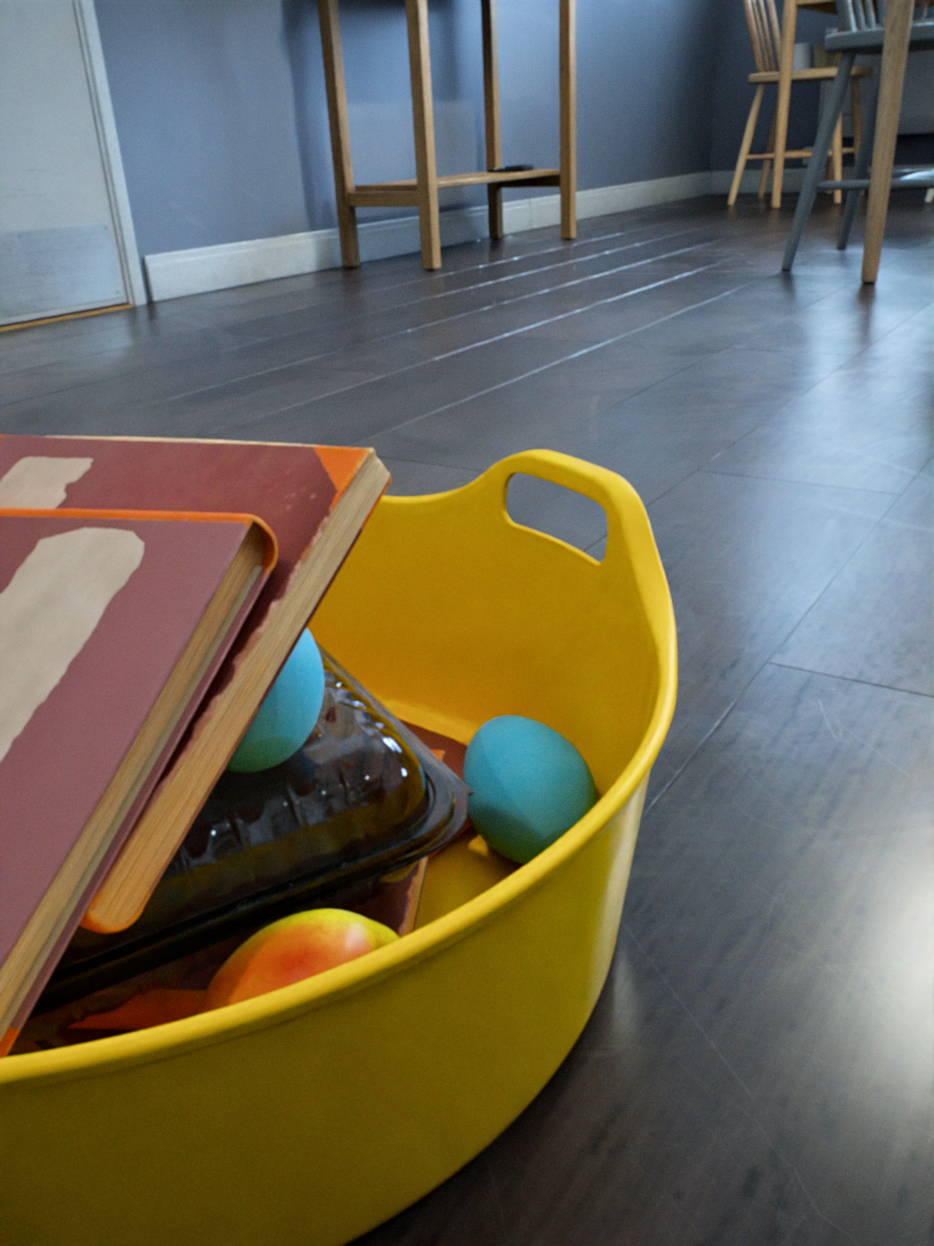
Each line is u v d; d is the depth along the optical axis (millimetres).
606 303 2072
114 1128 261
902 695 628
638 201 4342
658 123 4392
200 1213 287
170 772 300
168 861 303
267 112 2572
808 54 4123
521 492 1014
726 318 1851
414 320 1987
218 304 2294
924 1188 342
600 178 4056
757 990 421
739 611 745
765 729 600
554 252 2965
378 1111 299
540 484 1034
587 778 477
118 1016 378
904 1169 349
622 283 2323
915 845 500
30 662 326
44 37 2048
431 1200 345
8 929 265
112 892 289
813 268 2395
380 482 356
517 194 3581
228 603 319
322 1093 282
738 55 4703
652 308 1990
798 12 4523
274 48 2555
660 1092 379
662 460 1089
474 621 587
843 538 865
